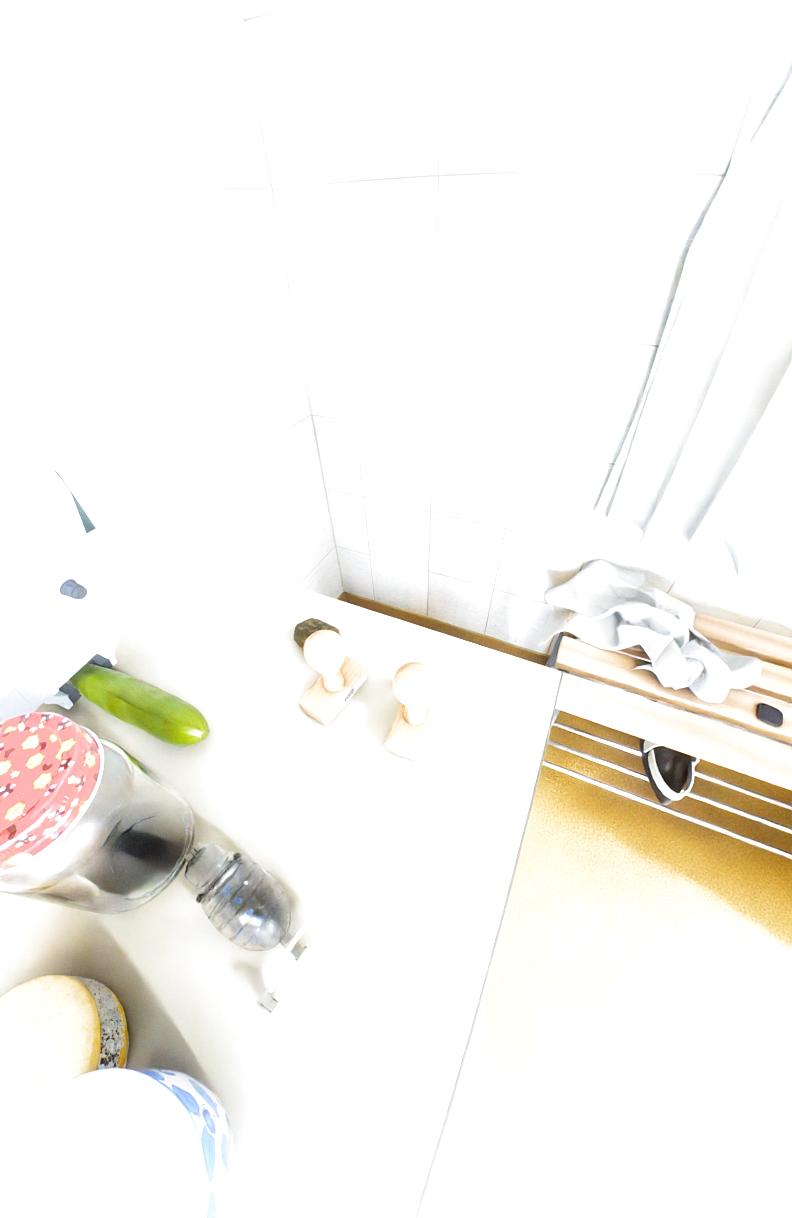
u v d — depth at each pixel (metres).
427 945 0.224
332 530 1.208
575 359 0.657
